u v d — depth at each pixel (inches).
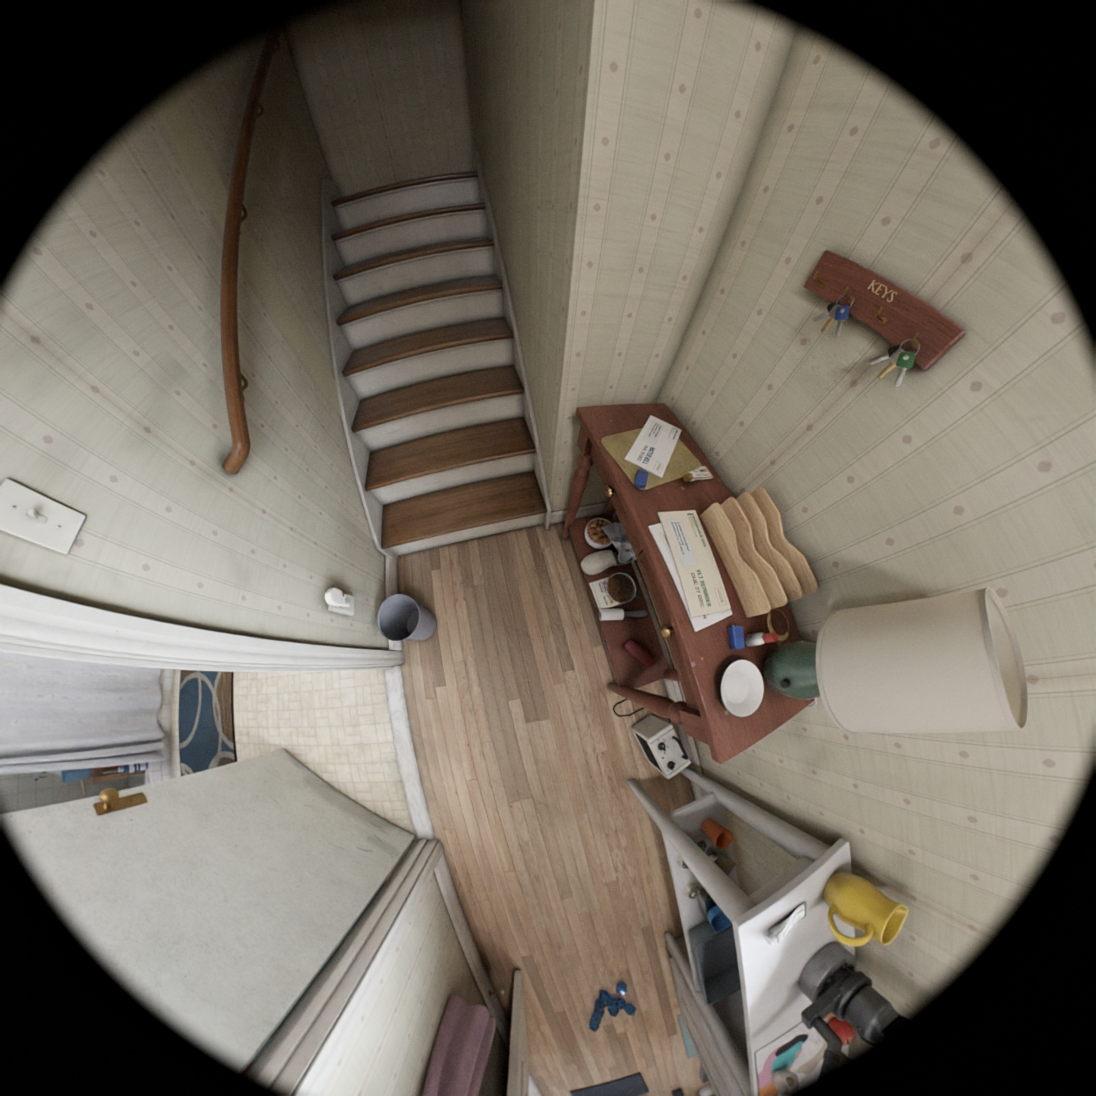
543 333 25.35
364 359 36.74
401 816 32.09
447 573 51.21
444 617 47.61
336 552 32.04
